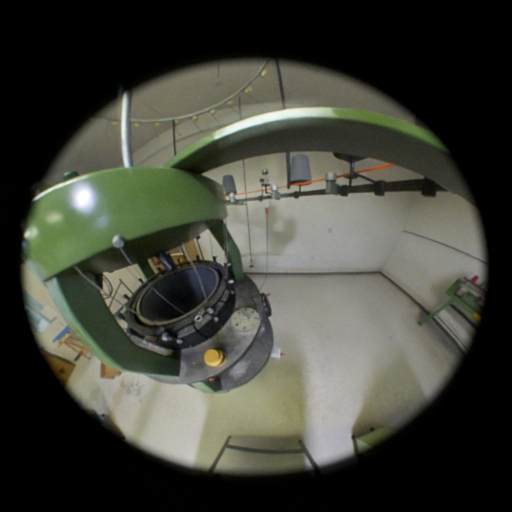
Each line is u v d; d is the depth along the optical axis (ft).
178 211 0.415
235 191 2.920
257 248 8.253
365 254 7.272
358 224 5.878
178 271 2.012
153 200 0.293
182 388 2.024
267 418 1.250
